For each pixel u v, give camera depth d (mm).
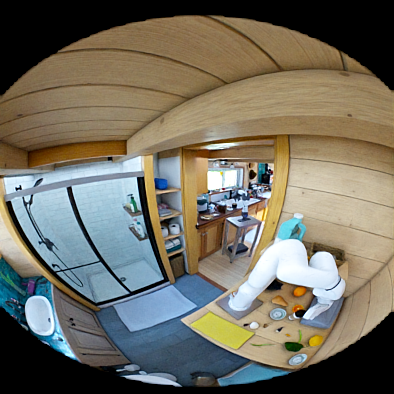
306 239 529
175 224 1385
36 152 346
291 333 191
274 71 94
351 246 336
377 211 233
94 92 137
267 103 152
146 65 90
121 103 238
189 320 405
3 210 211
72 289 592
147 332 576
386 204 190
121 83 136
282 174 549
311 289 480
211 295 1237
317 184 449
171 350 344
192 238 1396
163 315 872
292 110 130
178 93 230
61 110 149
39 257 431
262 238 715
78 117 237
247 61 80
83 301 610
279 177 565
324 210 445
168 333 605
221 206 1991
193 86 196
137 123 445
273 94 133
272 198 631
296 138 446
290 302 441
